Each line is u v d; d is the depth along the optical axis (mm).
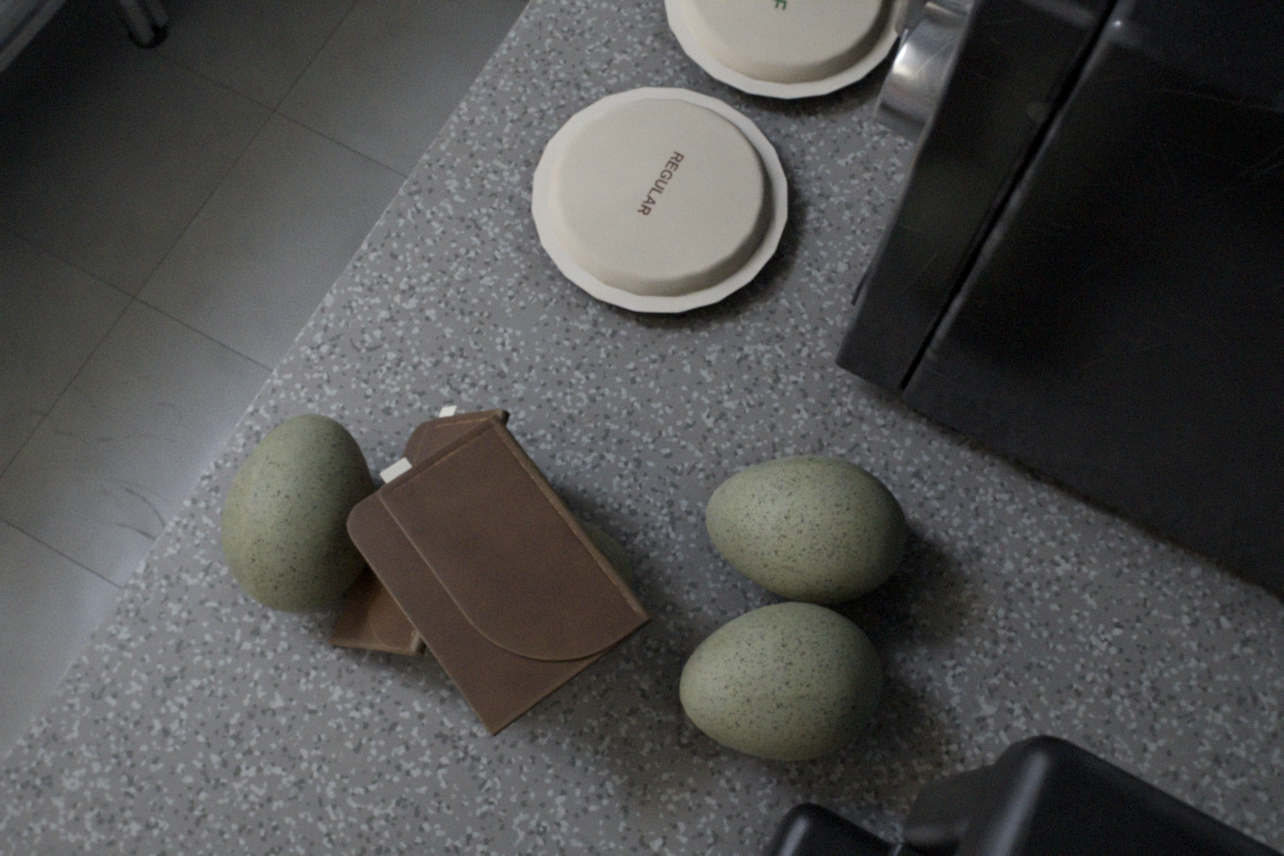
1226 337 379
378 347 560
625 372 556
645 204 559
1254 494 453
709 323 564
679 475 541
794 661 456
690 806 498
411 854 491
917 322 469
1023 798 197
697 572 528
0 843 492
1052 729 508
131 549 1459
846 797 499
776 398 553
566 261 561
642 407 551
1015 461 544
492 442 480
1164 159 325
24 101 1650
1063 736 507
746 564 491
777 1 593
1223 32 295
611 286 557
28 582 1446
